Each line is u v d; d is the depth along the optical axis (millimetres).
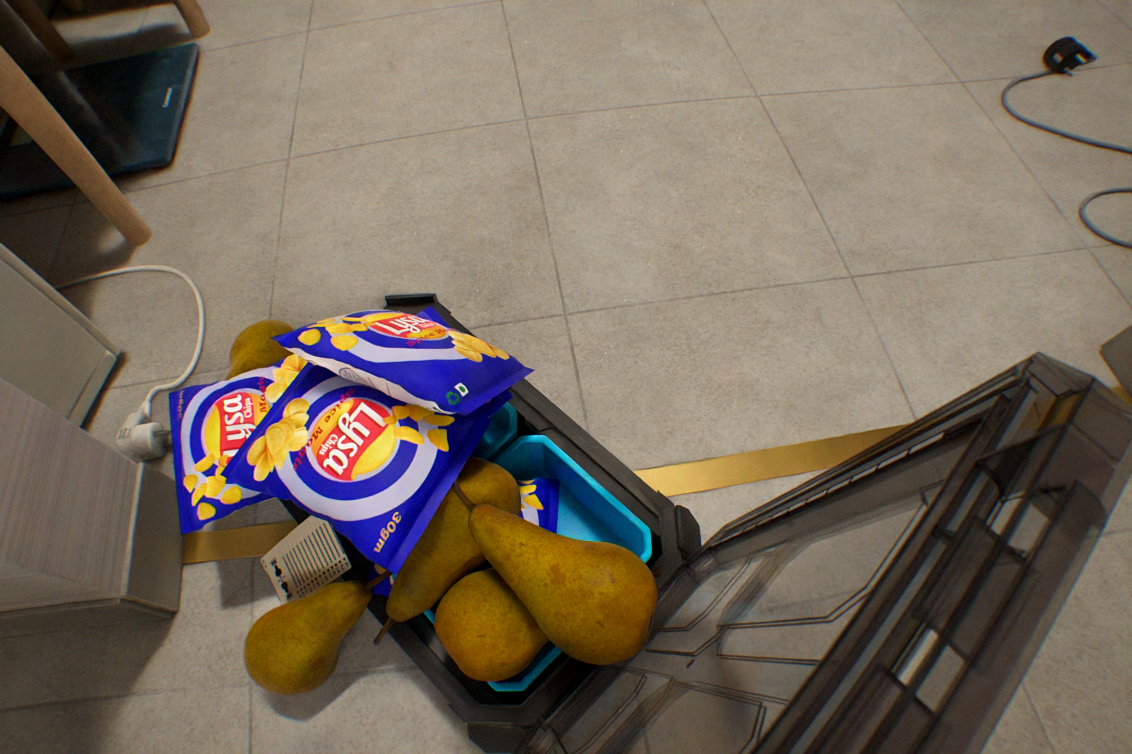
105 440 617
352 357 411
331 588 451
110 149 809
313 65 907
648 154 772
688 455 583
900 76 840
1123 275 659
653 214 723
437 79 868
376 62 899
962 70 845
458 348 440
